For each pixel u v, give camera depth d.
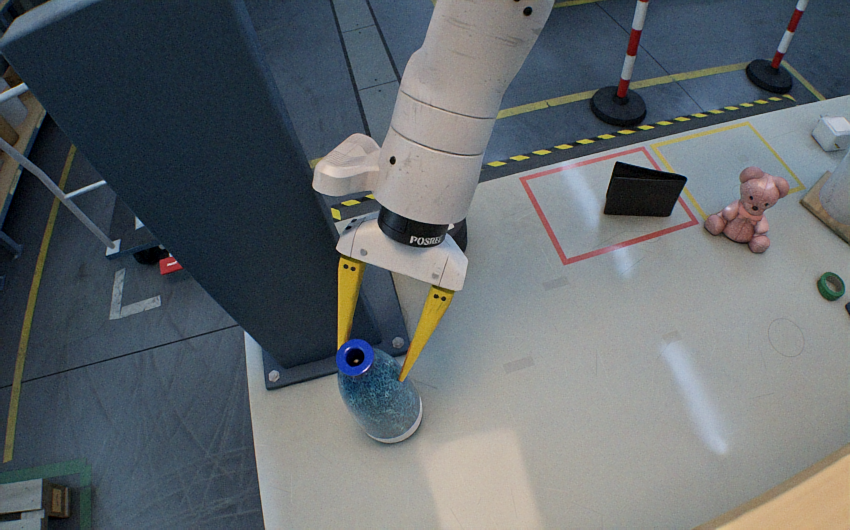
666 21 2.364
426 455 0.548
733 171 0.735
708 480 0.487
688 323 0.600
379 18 2.609
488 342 0.621
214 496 1.269
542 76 2.154
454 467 0.537
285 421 0.588
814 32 2.259
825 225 0.655
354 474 0.543
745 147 0.763
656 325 0.605
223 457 1.335
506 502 0.508
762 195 0.583
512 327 0.629
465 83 0.276
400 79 2.243
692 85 2.040
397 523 0.507
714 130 0.792
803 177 0.713
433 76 0.278
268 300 0.471
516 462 0.532
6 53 0.203
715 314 0.601
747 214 0.613
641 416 0.542
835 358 0.538
